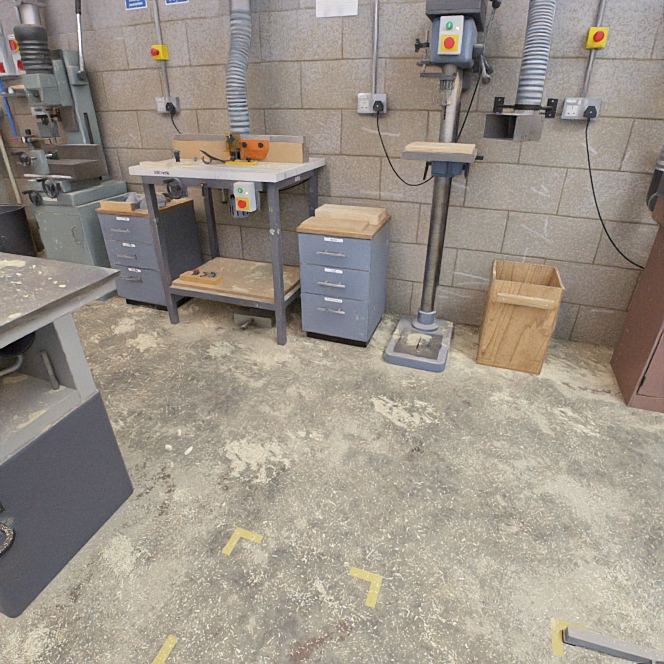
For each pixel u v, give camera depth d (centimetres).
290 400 181.5
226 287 225.4
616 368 196.8
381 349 218.9
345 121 214.9
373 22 190.1
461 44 146.0
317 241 196.9
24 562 100.8
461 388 189.3
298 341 225.6
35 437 100.1
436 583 111.5
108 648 96.3
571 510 131.5
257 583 111.4
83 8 232.8
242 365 205.3
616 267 202.7
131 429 164.5
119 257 245.1
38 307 65.9
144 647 96.7
